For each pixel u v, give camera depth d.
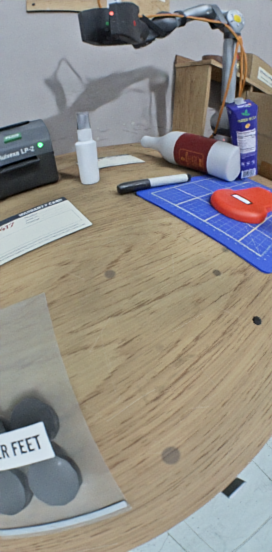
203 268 0.163
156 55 0.440
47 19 0.212
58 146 0.531
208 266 0.165
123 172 0.355
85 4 0.209
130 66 0.441
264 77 0.514
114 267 0.163
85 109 0.490
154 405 0.089
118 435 0.077
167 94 0.584
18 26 0.191
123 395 0.093
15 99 0.351
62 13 0.213
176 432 0.078
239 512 0.341
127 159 0.431
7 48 0.227
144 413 0.086
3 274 0.156
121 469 0.064
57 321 0.125
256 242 0.189
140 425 0.081
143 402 0.090
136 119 0.608
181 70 0.487
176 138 0.343
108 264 0.166
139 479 0.060
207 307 0.135
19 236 0.195
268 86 0.562
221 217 0.224
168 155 0.376
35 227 0.207
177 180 0.292
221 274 0.158
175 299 0.140
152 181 0.272
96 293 0.143
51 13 0.200
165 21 0.216
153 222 0.215
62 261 0.168
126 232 0.200
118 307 0.135
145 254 0.175
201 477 0.059
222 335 0.118
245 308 0.133
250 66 0.457
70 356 0.108
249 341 0.114
